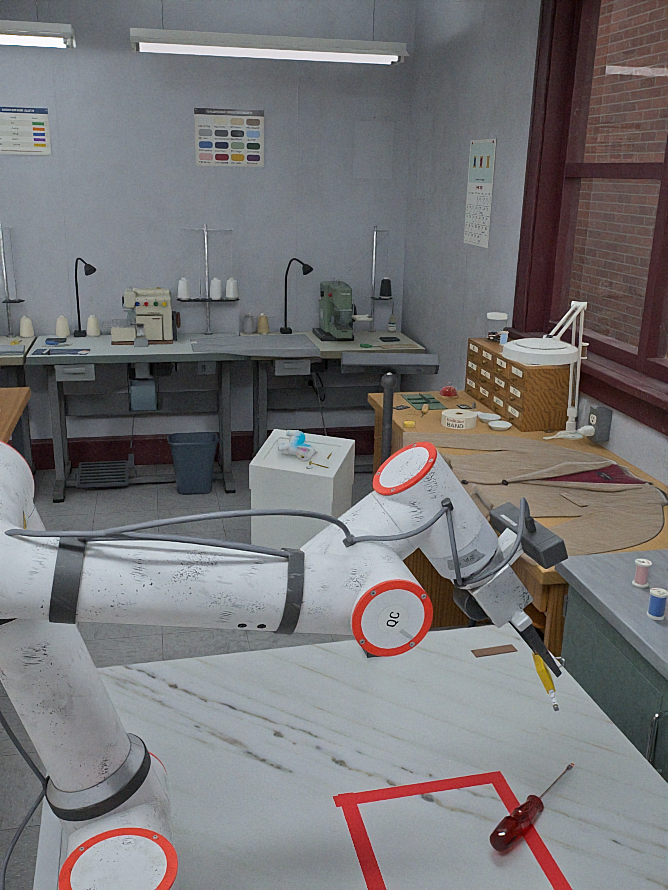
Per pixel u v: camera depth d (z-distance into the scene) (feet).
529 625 3.228
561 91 10.079
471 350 10.948
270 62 14.491
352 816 4.064
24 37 11.687
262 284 15.606
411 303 15.672
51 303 14.964
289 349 14.171
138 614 2.450
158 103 14.334
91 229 14.725
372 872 3.745
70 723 2.981
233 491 14.820
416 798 4.191
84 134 14.251
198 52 12.507
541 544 3.071
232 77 14.443
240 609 2.515
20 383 14.843
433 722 4.769
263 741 4.580
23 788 7.741
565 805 4.169
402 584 2.597
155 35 11.980
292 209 15.305
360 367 4.868
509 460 8.556
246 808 4.101
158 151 14.561
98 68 13.995
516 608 3.197
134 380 14.677
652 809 4.159
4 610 2.354
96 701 3.052
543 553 3.045
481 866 3.792
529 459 8.598
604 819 4.086
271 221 15.295
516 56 10.863
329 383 16.447
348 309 14.496
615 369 8.937
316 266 15.705
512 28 10.946
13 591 2.329
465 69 12.583
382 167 15.401
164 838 2.974
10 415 9.173
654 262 8.484
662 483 8.057
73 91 14.024
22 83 13.841
